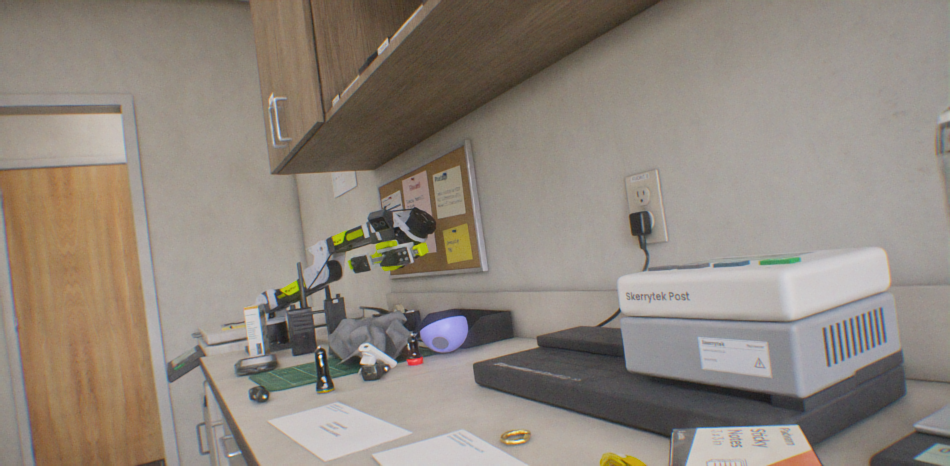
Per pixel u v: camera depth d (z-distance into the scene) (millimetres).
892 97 576
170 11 2771
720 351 499
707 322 511
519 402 711
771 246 717
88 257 3620
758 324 466
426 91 1120
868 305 495
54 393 3469
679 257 850
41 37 2497
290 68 1400
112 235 3697
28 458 3361
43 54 2496
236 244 2841
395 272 1852
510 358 826
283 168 1697
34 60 2478
